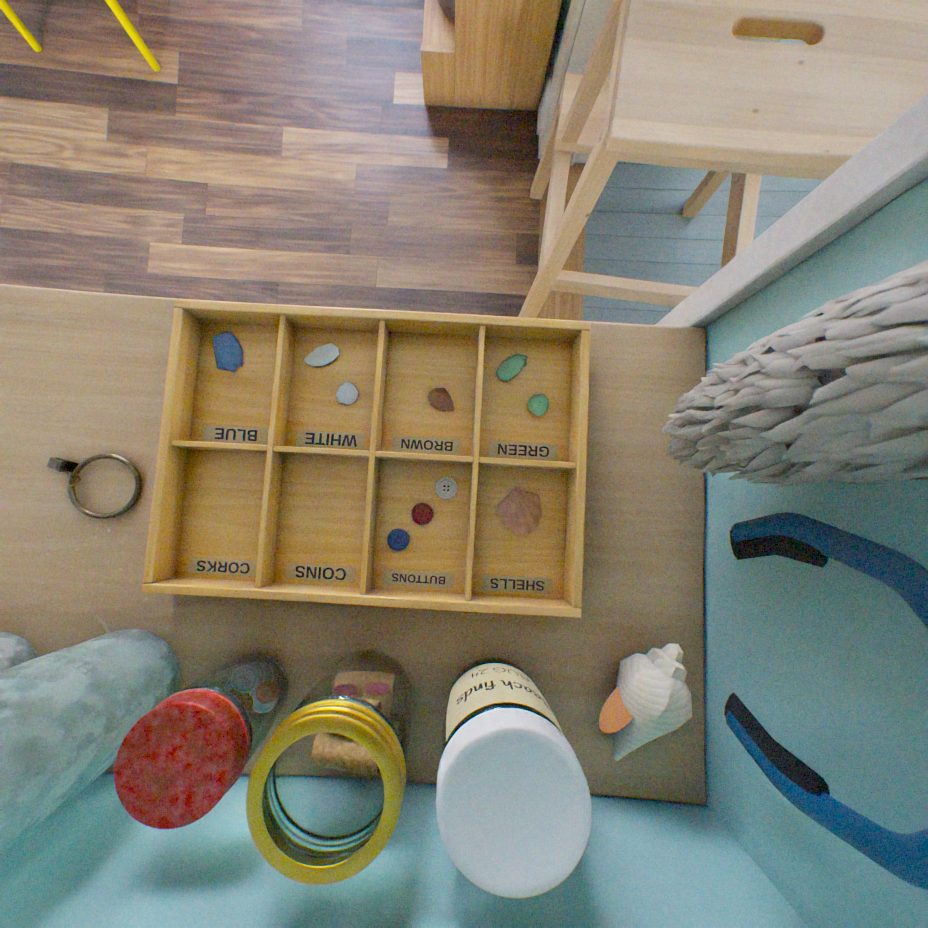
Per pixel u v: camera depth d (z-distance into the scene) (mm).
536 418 361
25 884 259
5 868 269
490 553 352
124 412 368
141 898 250
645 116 610
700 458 258
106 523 360
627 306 1263
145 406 368
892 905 214
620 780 344
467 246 1278
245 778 344
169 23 1331
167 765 251
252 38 1328
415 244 1279
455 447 358
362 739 231
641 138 607
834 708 242
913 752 205
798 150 605
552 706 348
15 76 1317
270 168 1298
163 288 1269
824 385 169
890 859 173
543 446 358
